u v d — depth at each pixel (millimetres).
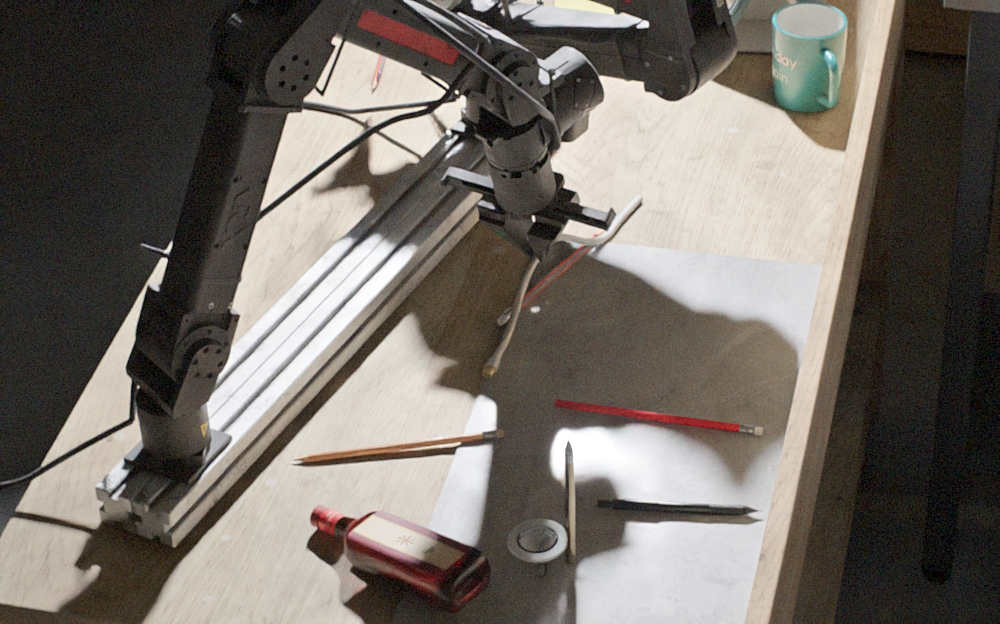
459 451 2196
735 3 2663
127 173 4078
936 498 3121
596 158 2583
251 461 2191
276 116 2011
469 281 2412
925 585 3201
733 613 2014
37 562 2098
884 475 3385
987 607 3162
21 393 3604
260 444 2198
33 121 4225
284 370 2251
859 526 3301
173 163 4097
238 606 2046
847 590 3200
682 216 2490
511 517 2121
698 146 2595
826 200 2504
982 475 3376
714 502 2127
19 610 2056
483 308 2375
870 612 3165
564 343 2320
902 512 3321
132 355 2116
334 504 2148
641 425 2217
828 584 2860
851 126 2617
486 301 2384
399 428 2231
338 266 2381
